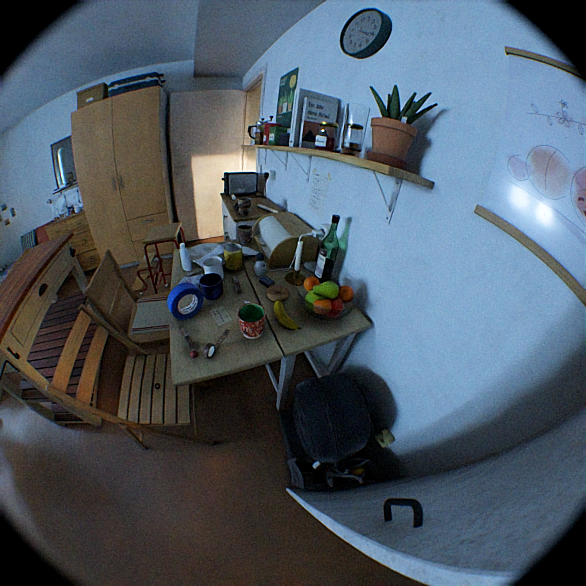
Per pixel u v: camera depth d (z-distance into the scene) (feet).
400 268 1.915
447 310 1.482
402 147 1.158
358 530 0.390
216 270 2.540
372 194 2.000
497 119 0.560
